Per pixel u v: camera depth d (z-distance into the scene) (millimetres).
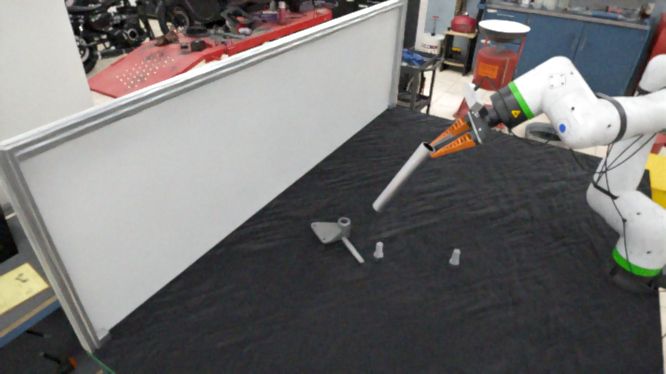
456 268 1333
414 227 1504
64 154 866
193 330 1120
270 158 1531
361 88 2013
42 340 1487
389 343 1101
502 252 1402
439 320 1166
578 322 1165
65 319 1567
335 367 1040
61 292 922
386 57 2158
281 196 1645
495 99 1011
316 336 1114
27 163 806
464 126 1100
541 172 1838
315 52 1573
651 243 1172
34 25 1371
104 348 1065
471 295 1243
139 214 1087
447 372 1033
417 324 1153
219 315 1164
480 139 1025
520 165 1885
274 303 1204
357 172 1805
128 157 1006
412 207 1603
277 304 1201
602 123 872
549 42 4684
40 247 849
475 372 1034
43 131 804
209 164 1261
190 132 1155
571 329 1145
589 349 1092
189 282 1262
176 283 1258
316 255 1373
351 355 1069
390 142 2040
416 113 2333
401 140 2060
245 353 1067
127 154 1001
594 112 875
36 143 788
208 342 1090
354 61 1866
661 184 2509
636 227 1200
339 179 1756
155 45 3580
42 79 1447
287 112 1535
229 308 1185
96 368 1404
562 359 1066
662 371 1037
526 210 1602
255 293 1233
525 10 4643
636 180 1262
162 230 1175
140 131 1013
